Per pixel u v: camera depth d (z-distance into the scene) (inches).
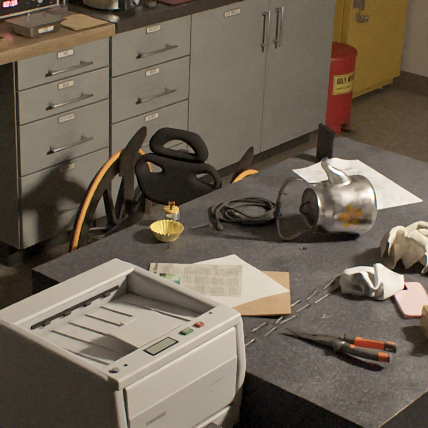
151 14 181.75
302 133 226.43
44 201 177.75
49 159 175.90
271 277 105.55
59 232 182.31
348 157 133.35
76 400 82.47
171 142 196.73
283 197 122.35
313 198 111.59
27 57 164.89
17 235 177.09
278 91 216.12
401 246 107.09
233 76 204.39
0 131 172.35
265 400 91.10
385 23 254.88
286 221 116.97
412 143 236.70
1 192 176.53
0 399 88.62
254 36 205.60
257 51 207.56
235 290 102.87
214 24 196.20
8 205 176.35
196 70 196.16
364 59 252.72
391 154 134.71
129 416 81.36
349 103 239.46
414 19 261.43
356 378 91.19
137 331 85.98
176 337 85.27
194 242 111.81
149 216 163.57
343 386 90.09
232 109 207.00
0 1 172.89
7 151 172.68
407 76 266.70
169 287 92.51
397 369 92.64
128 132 187.69
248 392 92.07
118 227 158.80
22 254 182.61
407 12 262.06
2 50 161.88
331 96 235.85
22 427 87.80
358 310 101.03
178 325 87.03
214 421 89.46
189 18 190.86
